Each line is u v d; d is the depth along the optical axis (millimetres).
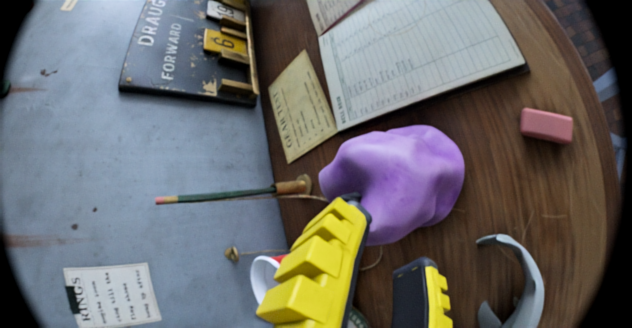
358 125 229
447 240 160
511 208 120
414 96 176
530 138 109
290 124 314
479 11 120
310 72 284
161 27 247
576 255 65
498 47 115
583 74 62
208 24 319
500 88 125
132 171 196
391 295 195
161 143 233
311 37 285
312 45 283
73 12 135
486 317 113
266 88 366
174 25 265
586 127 66
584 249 60
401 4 176
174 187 232
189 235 227
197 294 205
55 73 124
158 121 236
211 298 215
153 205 205
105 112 181
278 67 341
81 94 156
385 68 196
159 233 200
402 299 75
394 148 99
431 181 95
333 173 120
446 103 163
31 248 73
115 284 139
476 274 135
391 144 102
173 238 211
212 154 285
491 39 118
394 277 90
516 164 118
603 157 53
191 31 289
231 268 250
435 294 67
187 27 284
